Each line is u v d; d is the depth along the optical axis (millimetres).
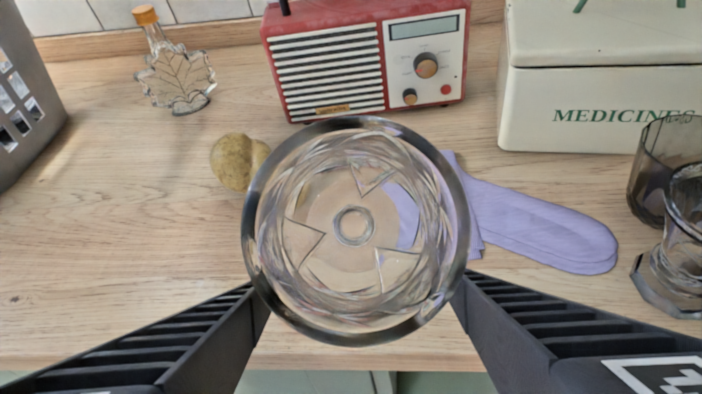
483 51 692
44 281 466
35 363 420
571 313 109
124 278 455
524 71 436
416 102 586
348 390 490
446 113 588
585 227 422
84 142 650
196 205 521
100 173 590
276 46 516
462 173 496
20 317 437
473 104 595
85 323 422
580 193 458
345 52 528
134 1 774
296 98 570
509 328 104
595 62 415
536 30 448
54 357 406
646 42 405
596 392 72
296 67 539
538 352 87
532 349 90
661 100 431
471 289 139
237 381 127
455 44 527
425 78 542
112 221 520
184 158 591
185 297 428
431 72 535
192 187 546
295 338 382
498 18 751
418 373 560
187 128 643
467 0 493
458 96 582
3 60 873
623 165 479
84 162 613
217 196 528
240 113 654
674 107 434
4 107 705
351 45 520
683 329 347
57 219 535
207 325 117
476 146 532
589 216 434
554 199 457
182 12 783
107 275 461
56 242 506
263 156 500
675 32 410
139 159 602
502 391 113
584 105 451
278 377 473
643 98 433
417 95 568
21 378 89
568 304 117
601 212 437
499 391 116
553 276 393
